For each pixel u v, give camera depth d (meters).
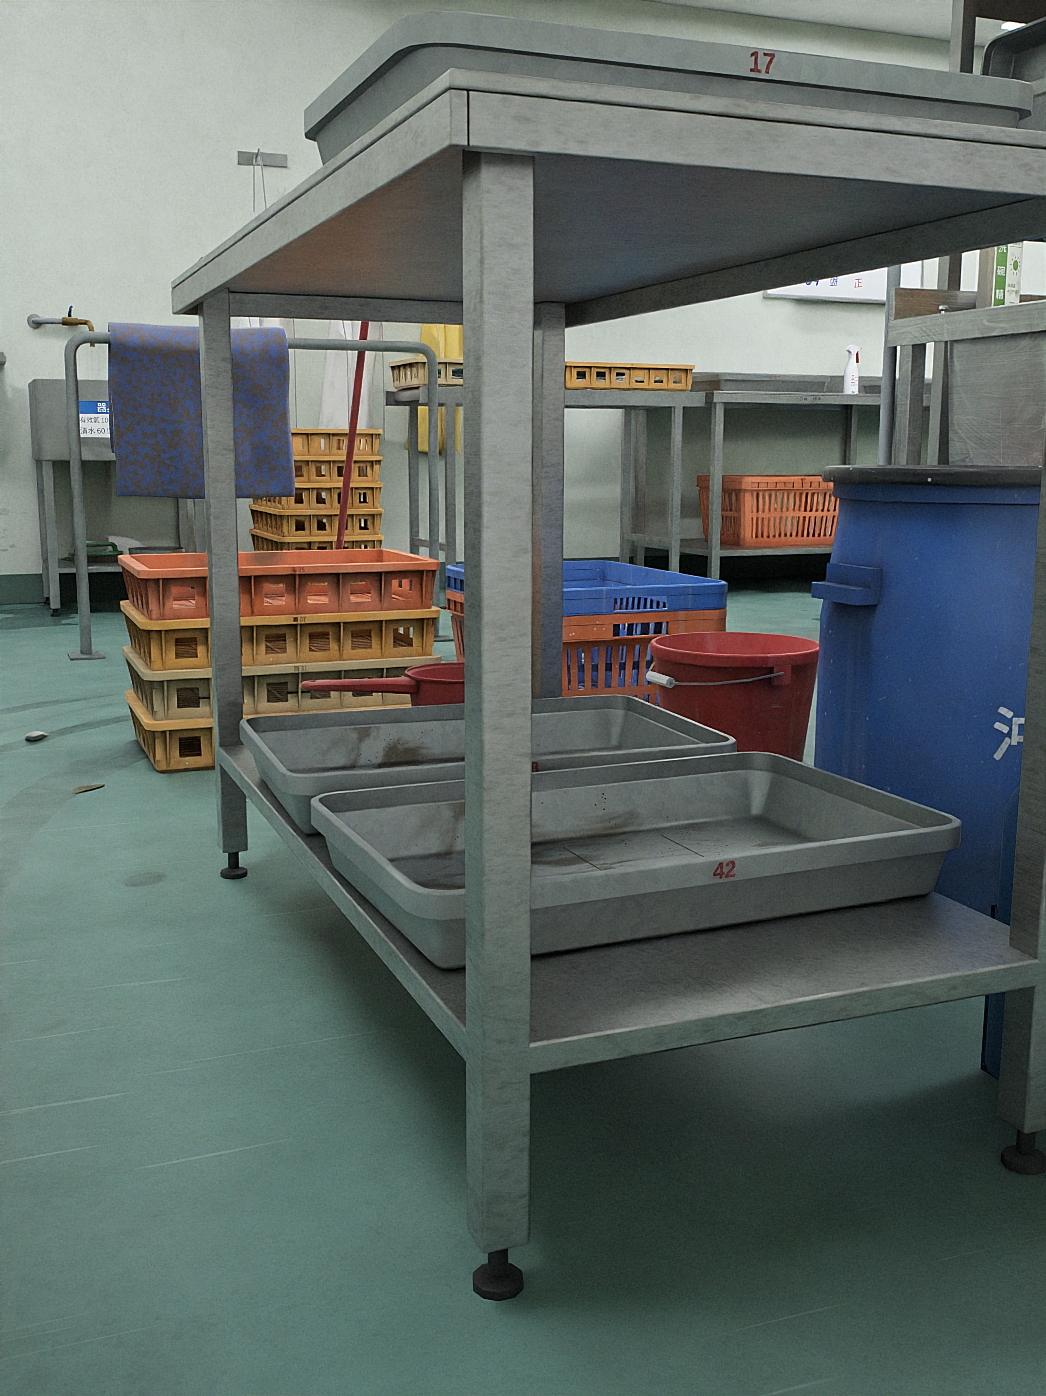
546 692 2.177
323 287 1.900
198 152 5.531
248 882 2.027
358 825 1.436
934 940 1.222
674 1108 1.338
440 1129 1.295
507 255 0.902
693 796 1.593
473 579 0.948
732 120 0.911
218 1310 1.023
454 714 1.921
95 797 2.513
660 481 6.526
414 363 5.322
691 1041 1.060
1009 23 6.226
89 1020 1.539
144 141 5.451
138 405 4.073
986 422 2.447
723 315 6.501
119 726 3.149
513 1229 1.029
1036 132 1.000
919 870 1.319
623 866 1.429
